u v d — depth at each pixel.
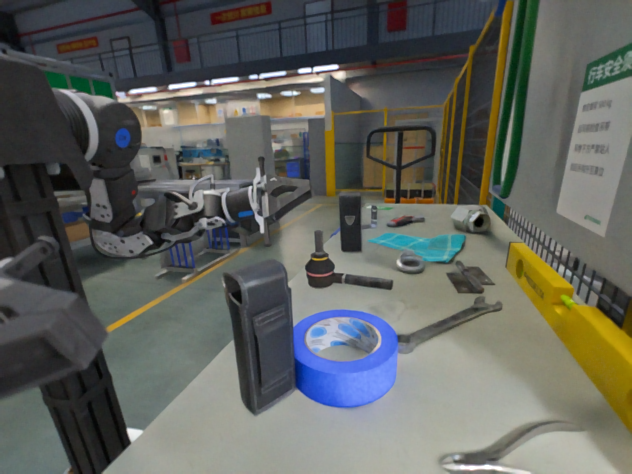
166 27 12.469
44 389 0.454
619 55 0.411
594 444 0.243
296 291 0.525
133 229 0.577
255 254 3.542
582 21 0.520
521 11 0.614
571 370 0.322
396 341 0.317
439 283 0.533
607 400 0.280
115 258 0.585
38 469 1.187
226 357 0.364
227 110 11.363
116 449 0.521
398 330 0.403
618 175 0.396
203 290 2.671
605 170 0.425
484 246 0.711
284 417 0.279
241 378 0.280
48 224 0.406
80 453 0.489
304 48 11.145
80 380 0.463
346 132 8.373
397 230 0.873
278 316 0.269
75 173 0.414
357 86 9.782
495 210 1.134
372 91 9.696
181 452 0.250
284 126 10.900
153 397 1.516
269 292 0.259
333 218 5.178
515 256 0.536
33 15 14.220
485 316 0.427
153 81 11.198
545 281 0.416
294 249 3.662
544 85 0.671
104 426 0.497
